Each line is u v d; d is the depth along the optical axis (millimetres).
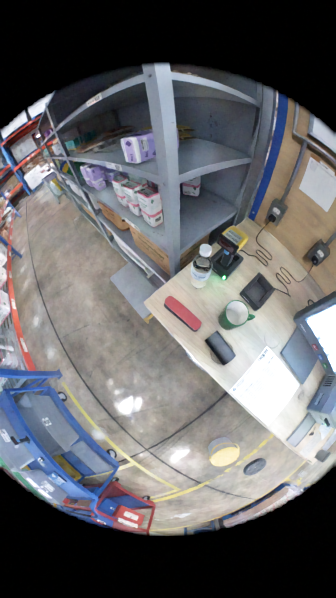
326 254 389
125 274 1428
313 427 305
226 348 466
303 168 249
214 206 718
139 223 703
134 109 419
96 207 1307
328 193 227
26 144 1605
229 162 361
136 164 359
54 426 760
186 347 529
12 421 452
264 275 594
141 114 455
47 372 1175
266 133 223
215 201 734
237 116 234
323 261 454
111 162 394
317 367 429
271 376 459
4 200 1757
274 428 372
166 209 408
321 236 394
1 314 1065
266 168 396
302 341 470
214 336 480
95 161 453
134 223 706
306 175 263
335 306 242
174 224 460
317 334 351
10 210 2097
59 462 720
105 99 114
